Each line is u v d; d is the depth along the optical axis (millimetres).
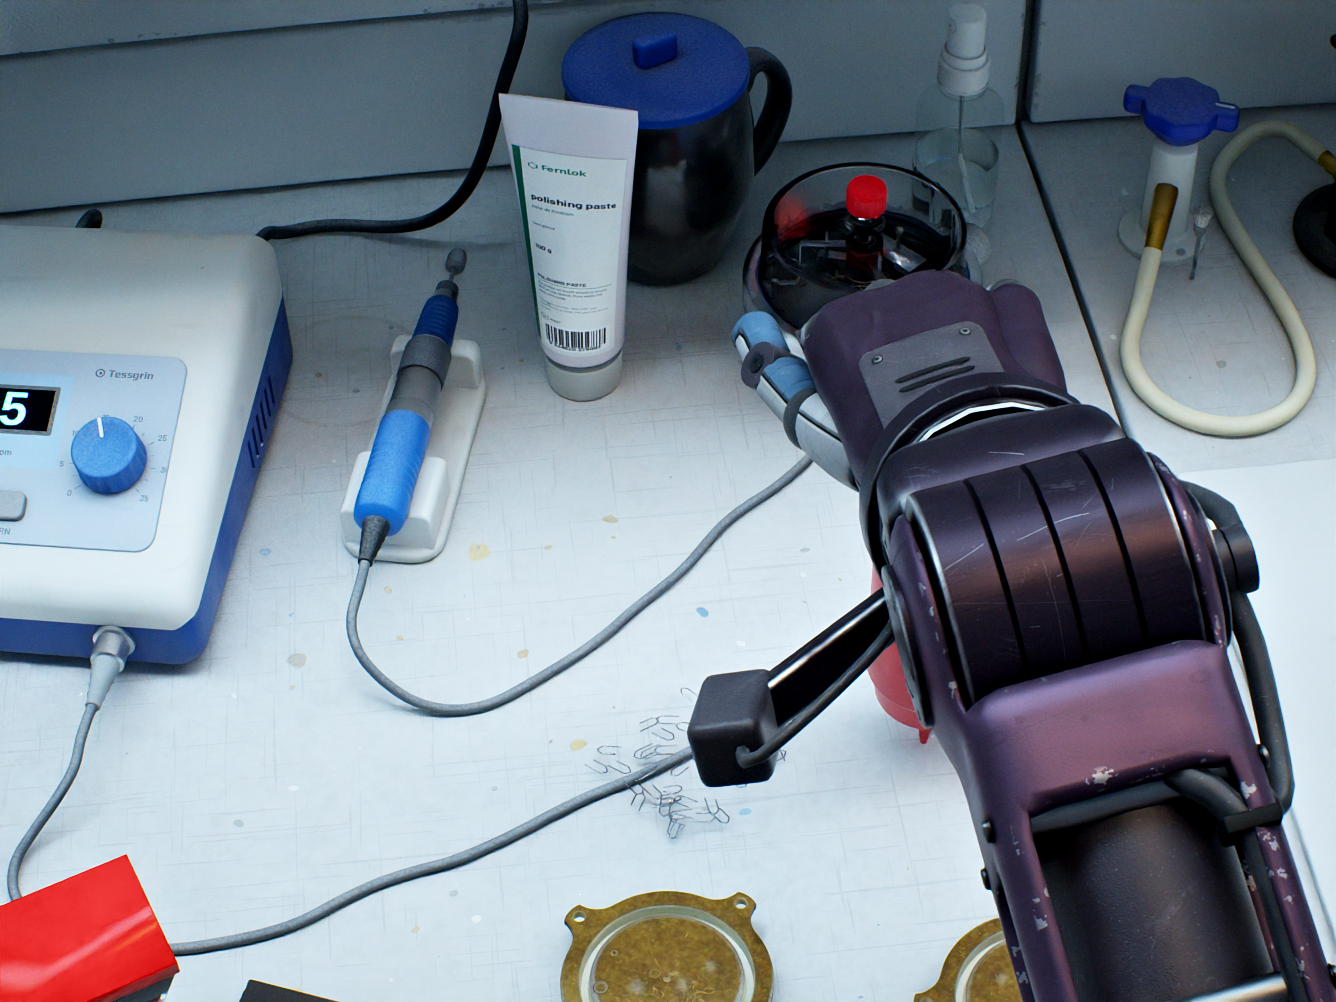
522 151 1043
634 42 1112
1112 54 1236
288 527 1075
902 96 1242
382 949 917
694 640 1024
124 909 756
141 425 1013
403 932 922
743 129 1131
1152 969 454
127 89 1183
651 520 1074
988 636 476
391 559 1056
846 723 991
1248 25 1231
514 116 1034
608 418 1121
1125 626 476
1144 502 482
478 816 961
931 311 628
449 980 906
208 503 1004
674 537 1067
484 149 1127
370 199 1239
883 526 545
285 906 931
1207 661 470
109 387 1022
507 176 1250
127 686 1012
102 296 1047
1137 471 488
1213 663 471
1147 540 478
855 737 986
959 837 949
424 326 1105
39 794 971
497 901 932
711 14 1191
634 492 1087
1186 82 1146
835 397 623
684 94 1106
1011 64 1234
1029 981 490
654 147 1107
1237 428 1098
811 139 1258
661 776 973
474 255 1206
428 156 1236
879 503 540
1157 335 1154
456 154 1238
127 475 994
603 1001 879
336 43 1178
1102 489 487
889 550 544
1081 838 469
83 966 741
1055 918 454
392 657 1021
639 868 942
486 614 1037
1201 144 1260
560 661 1012
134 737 992
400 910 929
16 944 747
